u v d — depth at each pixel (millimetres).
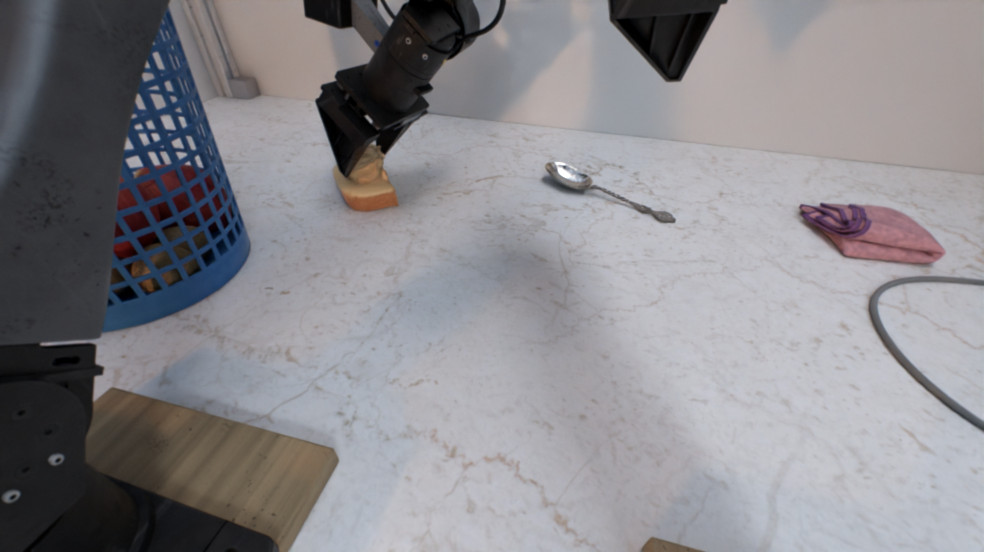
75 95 144
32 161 137
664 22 277
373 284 414
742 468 276
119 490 209
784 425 302
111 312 344
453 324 374
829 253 475
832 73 621
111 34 150
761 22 604
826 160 685
